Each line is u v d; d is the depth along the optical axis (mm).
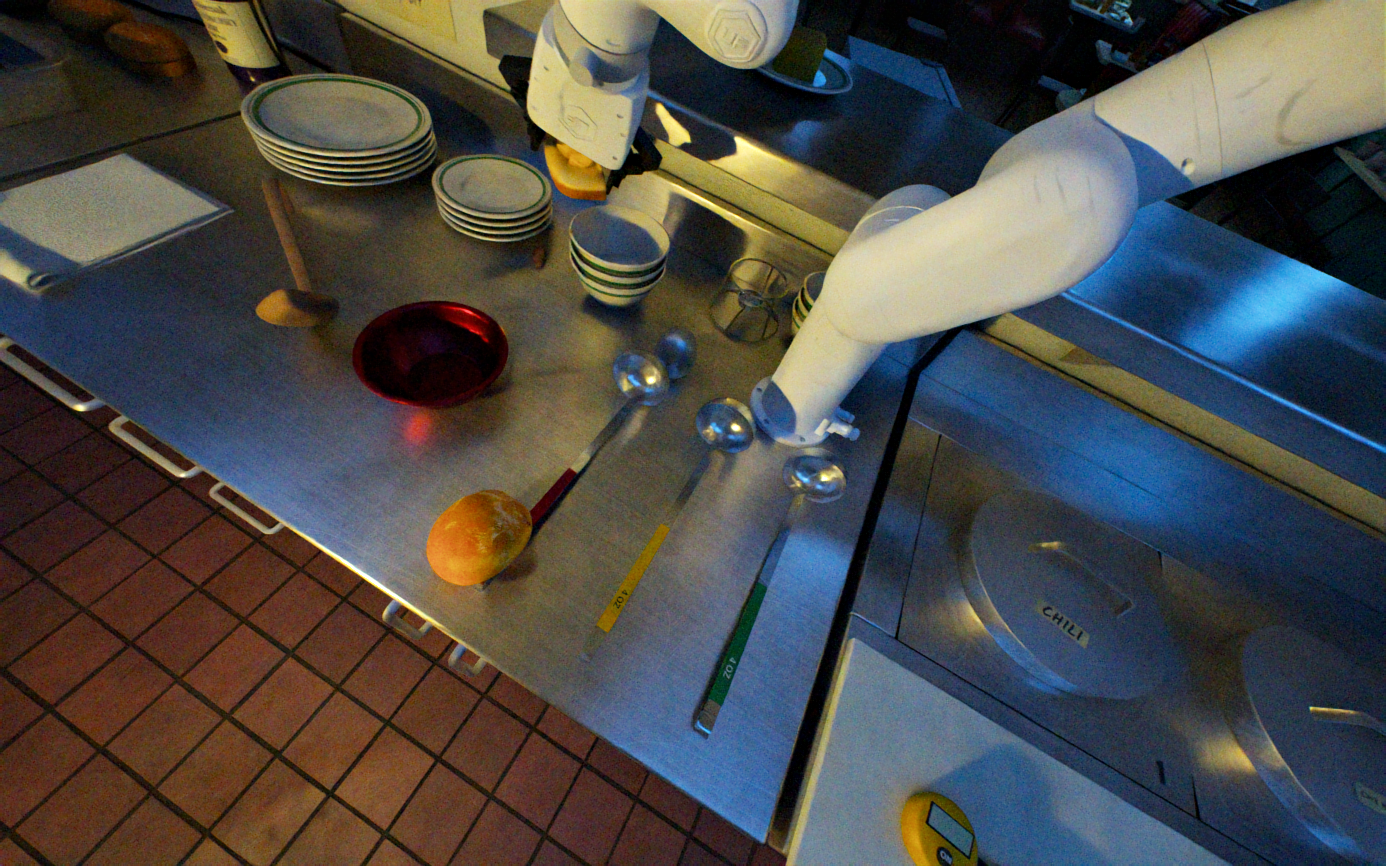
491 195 703
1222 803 480
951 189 559
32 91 635
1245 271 612
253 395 502
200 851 913
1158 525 681
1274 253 674
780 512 560
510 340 617
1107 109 295
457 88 797
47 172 609
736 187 713
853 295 368
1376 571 640
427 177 769
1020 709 490
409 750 1061
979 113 4543
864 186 514
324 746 1034
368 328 514
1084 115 300
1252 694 520
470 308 561
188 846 913
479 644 419
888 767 421
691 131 543
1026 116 4820
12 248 525
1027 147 294
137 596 1111
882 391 715
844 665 467
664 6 287
